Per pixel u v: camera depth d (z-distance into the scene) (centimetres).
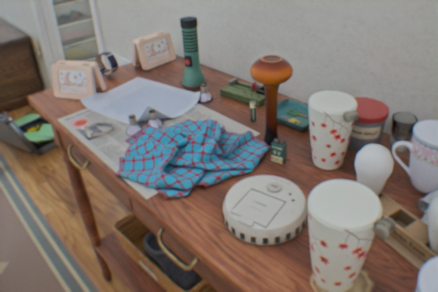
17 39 257.4
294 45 96.5
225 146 79.7
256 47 106.5
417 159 62.9
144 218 79.3
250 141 81.5
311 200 45.0
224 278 52.7
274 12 97.5
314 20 89.5
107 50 178.1
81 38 292.7
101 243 132.0
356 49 84.2
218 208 63.6
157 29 140.0
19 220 168.2
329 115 65.4
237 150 78.6
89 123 90.4
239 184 64.0
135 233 130.2
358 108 76.4
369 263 52.3
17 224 165.8
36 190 188.4
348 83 88.8
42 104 100.4
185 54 102.8
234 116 92.2
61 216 171.6
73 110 96.8
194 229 59.3
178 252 73.0
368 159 56.7
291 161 75.2
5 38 259.7
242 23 107.2
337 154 70.1
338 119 65.6
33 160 212.6
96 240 129.4
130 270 121.5
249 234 55.5
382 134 77.4
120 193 85.1
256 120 90.2
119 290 136.1
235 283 50.8
